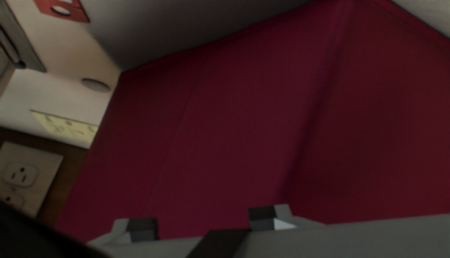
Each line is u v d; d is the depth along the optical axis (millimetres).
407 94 382
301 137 350
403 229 220
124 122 538
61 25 542
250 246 217
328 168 351
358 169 358
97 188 518
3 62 584
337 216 345
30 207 834
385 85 377
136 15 492
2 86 597
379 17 383
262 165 360
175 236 391
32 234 117
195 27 485
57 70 638
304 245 214
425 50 396
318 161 349
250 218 265
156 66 551
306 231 225
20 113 802
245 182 363
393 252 205
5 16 546
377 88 375
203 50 496
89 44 563
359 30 374
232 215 355
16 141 871
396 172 367
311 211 340
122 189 481
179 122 472
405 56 387
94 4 494
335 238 217
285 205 275
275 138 362
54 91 696
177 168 435
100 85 640
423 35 401
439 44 407
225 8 450
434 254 201
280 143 356
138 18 496
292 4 423
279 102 374
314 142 350
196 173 406
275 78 391
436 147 387
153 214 427
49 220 834
